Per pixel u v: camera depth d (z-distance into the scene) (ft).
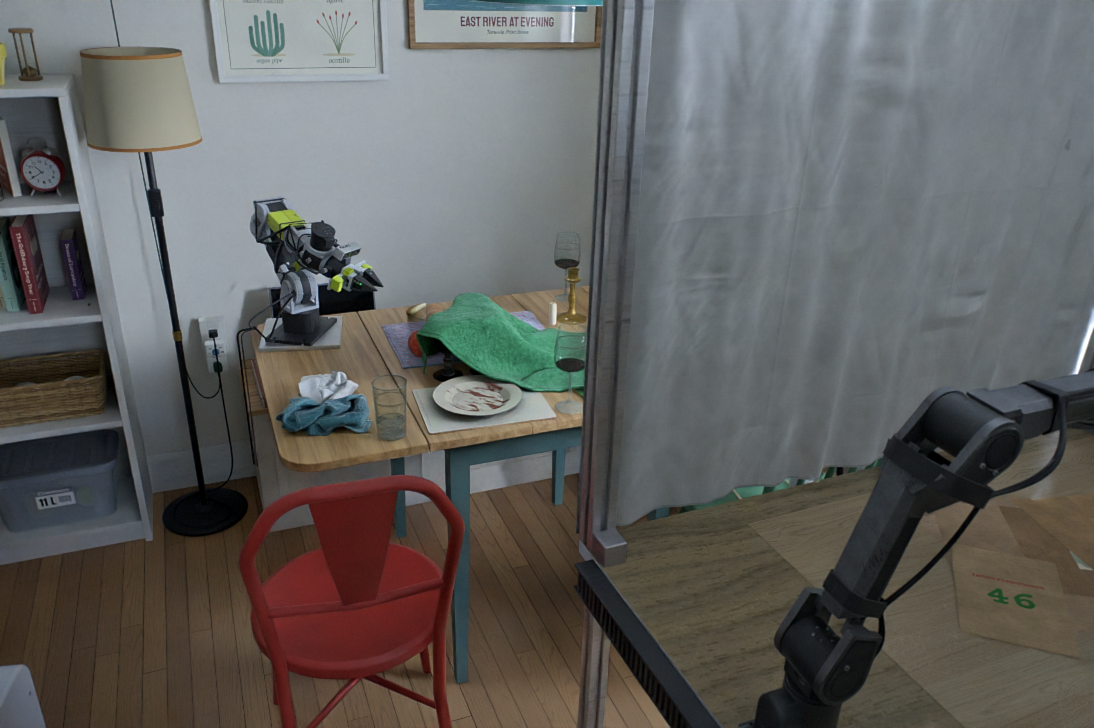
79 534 8.681
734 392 4.437
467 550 6.808
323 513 4.800
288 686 5.564
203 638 7.754
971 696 3.488
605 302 3.716
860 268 4.433
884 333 4.729
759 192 3.996
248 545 4.785
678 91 3.634
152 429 9.510
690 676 3.542
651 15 3.283
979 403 2.889
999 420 2.762
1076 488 4.925
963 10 4.083
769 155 3.933
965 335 4.963
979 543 4.409
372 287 6.985
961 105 4.327
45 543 8.655
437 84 9.189
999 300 5.010
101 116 7.314
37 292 7.835
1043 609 3.961
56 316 7.860
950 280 4.798
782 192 4.081
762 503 4.693
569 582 8.605
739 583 4.082
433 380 6.999
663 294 4.010
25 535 8.585
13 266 7.931
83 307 8.073
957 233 4.685
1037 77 4.425
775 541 4.384
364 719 6.994
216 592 8.310
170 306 8.428
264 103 8.628
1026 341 5.244
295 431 6.096
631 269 3.698
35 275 7.832
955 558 4.285
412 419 6.405
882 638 3.062
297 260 6.907
